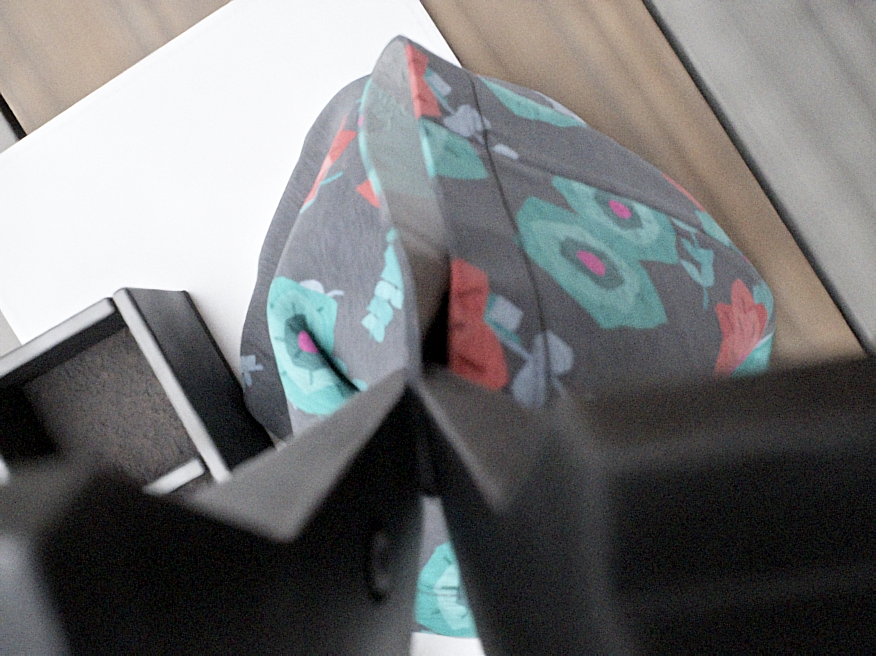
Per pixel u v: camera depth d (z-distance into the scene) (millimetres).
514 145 183
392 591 74
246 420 248
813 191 262
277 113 262
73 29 267
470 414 73
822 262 263
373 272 208
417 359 96
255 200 262
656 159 263
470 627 250
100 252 264
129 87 263
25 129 268
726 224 263
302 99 261
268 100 262
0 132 268
